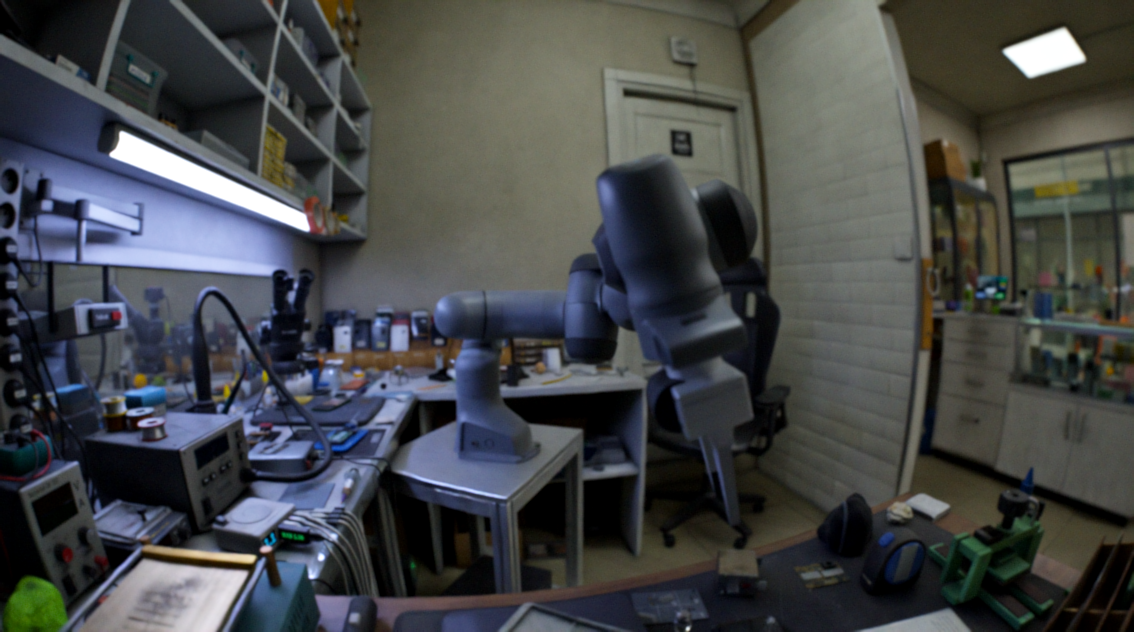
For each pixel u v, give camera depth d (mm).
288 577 320
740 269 1953
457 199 2030
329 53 1328
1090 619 110
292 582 314
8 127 253
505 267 2092
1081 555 732
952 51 1861
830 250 1779
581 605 377
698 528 1824
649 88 2141
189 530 431
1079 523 903
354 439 916
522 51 2019
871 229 1511
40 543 215
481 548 1357
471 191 2038
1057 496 1144
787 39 1814
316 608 345
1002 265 2702
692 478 2339
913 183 1252
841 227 1692
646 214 344
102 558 300
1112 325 895
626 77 2104
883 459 1449
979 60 1812
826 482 1793
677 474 2319
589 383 1569
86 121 350
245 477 604
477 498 821
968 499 1511
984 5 1273
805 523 1716
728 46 2206
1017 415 1457
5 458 222
